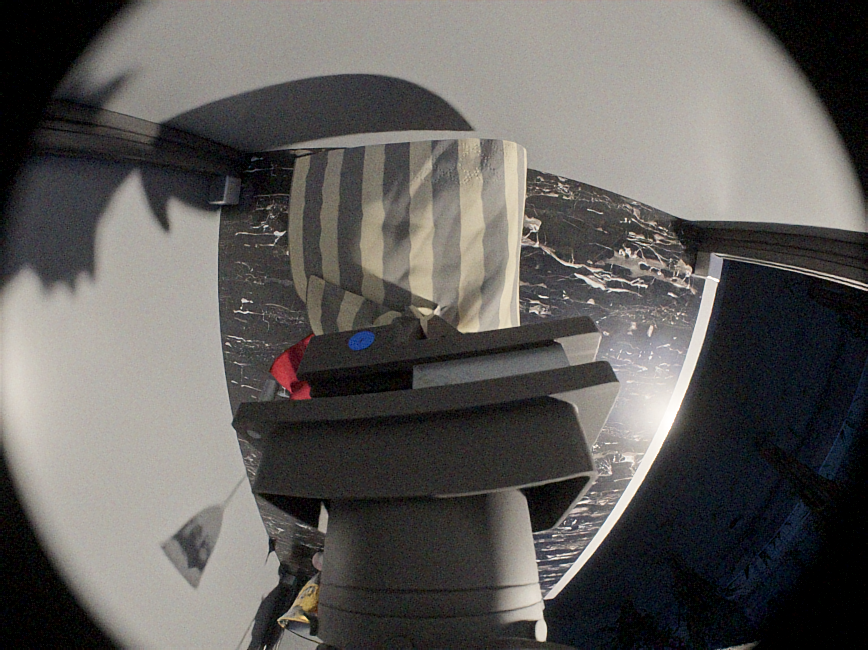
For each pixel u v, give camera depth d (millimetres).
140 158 126
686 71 56
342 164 127
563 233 274
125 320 164
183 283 236
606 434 340
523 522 61
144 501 167
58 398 91
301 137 220
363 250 133
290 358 315
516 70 100
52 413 83
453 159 120
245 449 365
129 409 168
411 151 121
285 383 318
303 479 59
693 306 288
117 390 155
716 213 189
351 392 87
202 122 149
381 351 83
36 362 72
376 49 93
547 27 64
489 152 120
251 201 271
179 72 76
